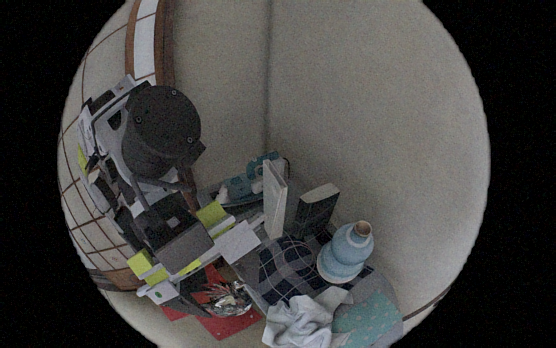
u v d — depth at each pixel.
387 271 0.514
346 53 0.444
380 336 0.275
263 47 0.703
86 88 0.312
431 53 0.231
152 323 0.690
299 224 0.570
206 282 0.503
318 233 0.633
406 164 0.401
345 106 0.520
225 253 0.188
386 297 0.413
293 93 0.695
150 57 0.469
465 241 0.208
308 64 0.579
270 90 0.813
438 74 0.242
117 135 0.129
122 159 0.128
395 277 0.479
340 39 0.437
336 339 0.300
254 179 0.710
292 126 0.766
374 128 0.460
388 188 0.469
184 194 0.830
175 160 0.126
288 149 0.841
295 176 0.859
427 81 0.279
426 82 0.283
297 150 0.788
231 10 0.539
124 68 0.404
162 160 0.117
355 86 0.465
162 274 0.163
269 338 0.322
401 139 0.397
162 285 0.152
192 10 0.462
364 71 0.422
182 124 0.134
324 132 0.628
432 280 0.314
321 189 0.546
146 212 0.109
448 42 0.150
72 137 0.334
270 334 0.333
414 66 0.294
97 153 0.114
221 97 0.736
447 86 0.231
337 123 0.568
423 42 0.235
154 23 0.387
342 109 0.533
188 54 0.565
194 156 0.134
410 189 0.404
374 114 0.446
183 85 0.622
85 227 0.497
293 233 0.619
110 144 0.120
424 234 0.372
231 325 0.887
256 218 0.220
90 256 0.539
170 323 0.776
